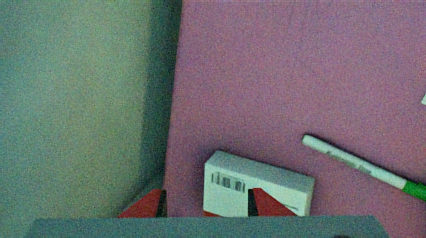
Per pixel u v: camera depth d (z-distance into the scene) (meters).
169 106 0.672
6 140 0.397
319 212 0.493
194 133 0.513
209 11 0.445
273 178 0.472
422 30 0.379
